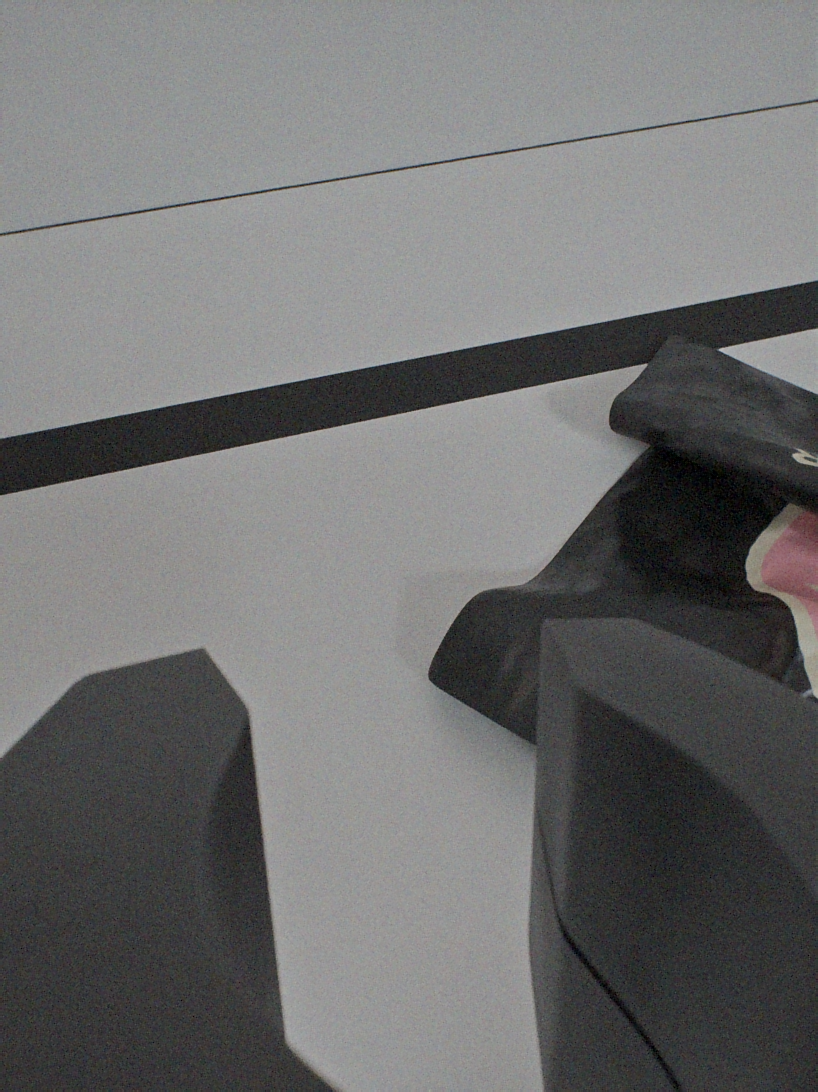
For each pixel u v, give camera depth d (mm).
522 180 527
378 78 480
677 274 487
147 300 466
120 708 93
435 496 404
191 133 475
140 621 367
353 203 512
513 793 332
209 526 392
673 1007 85
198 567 381
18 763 82
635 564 367
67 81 436
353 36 458
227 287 473
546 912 118
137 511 396
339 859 318
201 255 486
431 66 483
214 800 72
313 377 440
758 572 381
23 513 393
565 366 448
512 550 389
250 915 86
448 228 502
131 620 367
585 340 458
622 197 521
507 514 399
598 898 96
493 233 501
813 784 71
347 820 326
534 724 307
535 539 393
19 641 361
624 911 91
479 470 412
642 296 477
